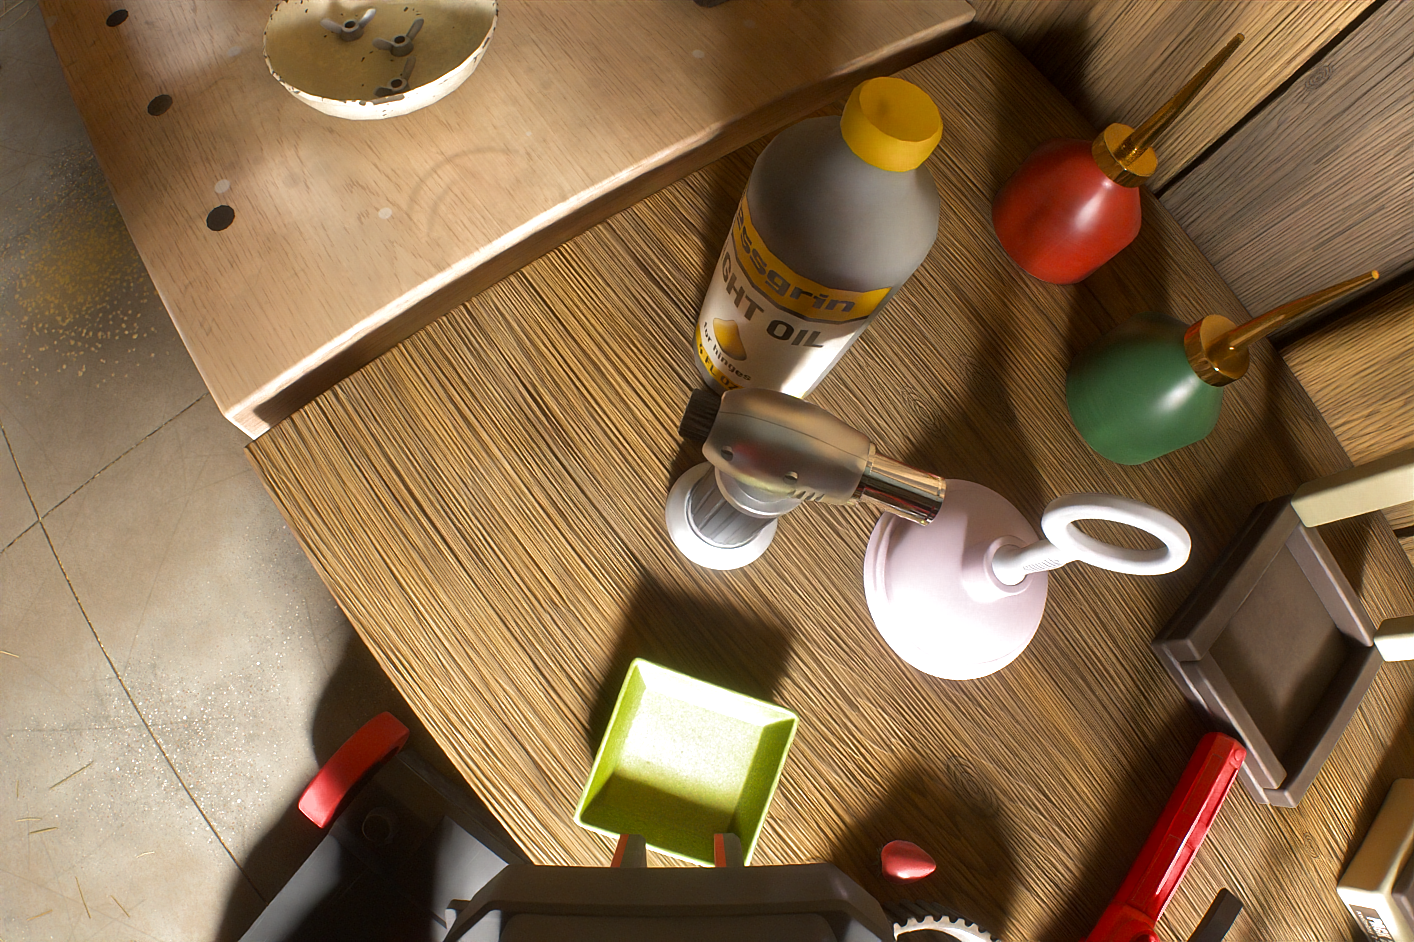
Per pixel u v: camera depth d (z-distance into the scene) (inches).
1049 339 18.59
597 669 14.73
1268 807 16.44
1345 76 13.92
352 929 35.29
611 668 14.78
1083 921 14.95
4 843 36.76
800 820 14.61
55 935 35.94
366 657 45.39
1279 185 17.29
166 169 15.70
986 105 20.43
